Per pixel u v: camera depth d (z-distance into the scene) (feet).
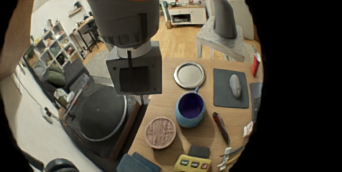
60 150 0.845
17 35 0.388
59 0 7.490
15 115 0.372
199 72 1.301
